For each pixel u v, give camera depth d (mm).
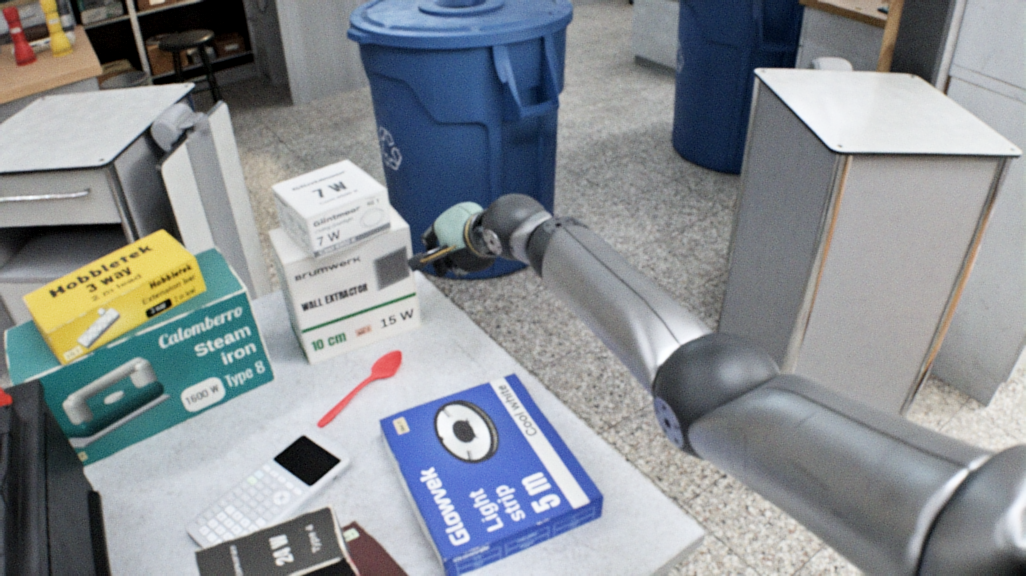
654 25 3970
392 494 740
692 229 2640
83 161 1194
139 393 760
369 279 886
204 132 1379
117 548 666
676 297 2291
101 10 3487
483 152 2078
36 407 606
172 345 763
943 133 1270
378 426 822
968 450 306
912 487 303
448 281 2371
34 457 555
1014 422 1790
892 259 1355
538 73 2004
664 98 3771
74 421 718
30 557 472
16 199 1212
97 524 675
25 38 1755
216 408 841
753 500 1625
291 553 526
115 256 769
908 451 323
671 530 701
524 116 1947
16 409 602
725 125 2888
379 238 863
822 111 1337
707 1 2621
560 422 828
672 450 1762
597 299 627
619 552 681
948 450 311
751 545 1522
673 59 3958
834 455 356
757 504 1615
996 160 1228
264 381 873
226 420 825
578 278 658
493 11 2026
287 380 885
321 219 793
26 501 515
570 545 689
